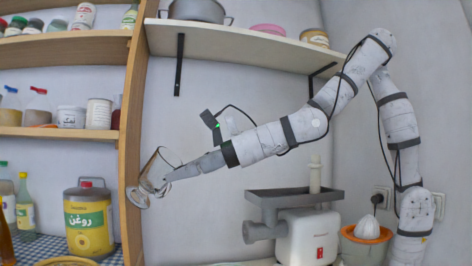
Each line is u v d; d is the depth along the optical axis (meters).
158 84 0.717
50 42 0.438
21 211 0.446
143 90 0.677
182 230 0.706
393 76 0.593
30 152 0.554
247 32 0.588
